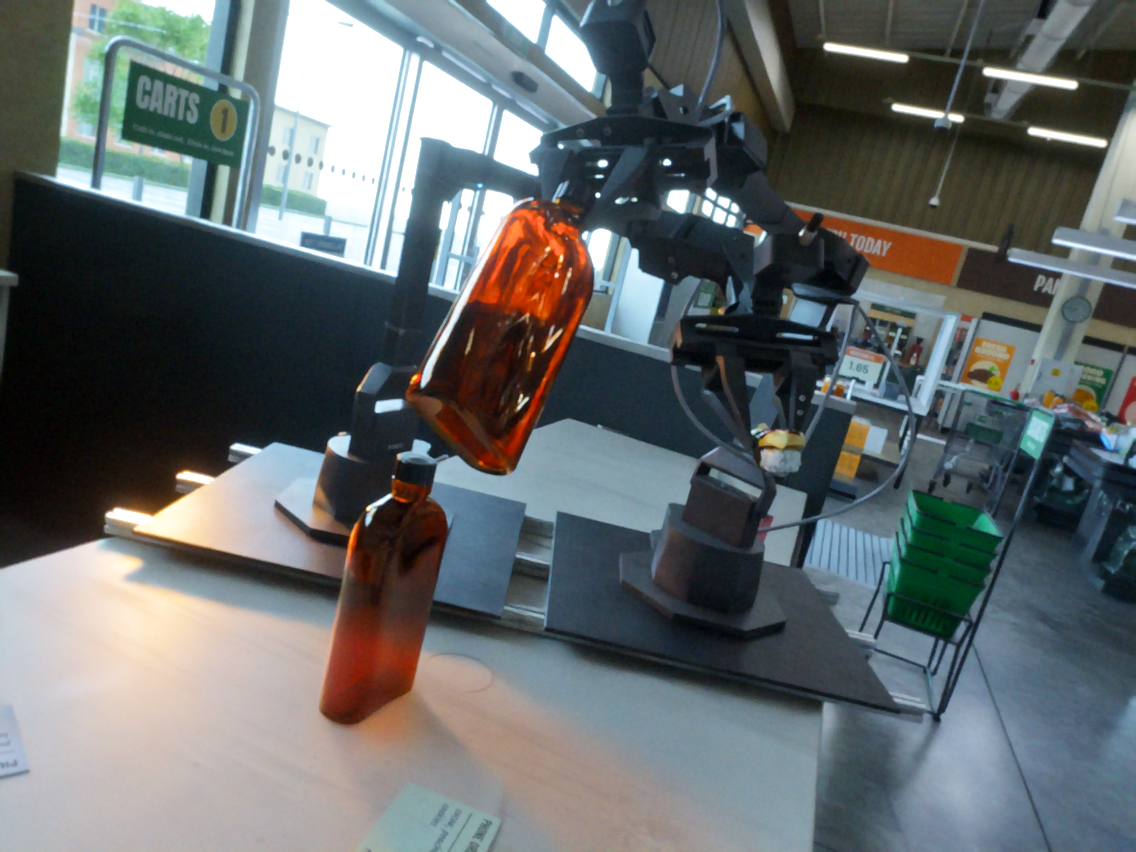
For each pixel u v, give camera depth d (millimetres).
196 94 2911
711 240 776
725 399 703
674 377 887
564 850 555
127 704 591
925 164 14916
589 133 642
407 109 4315
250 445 2348
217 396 2366
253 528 872
